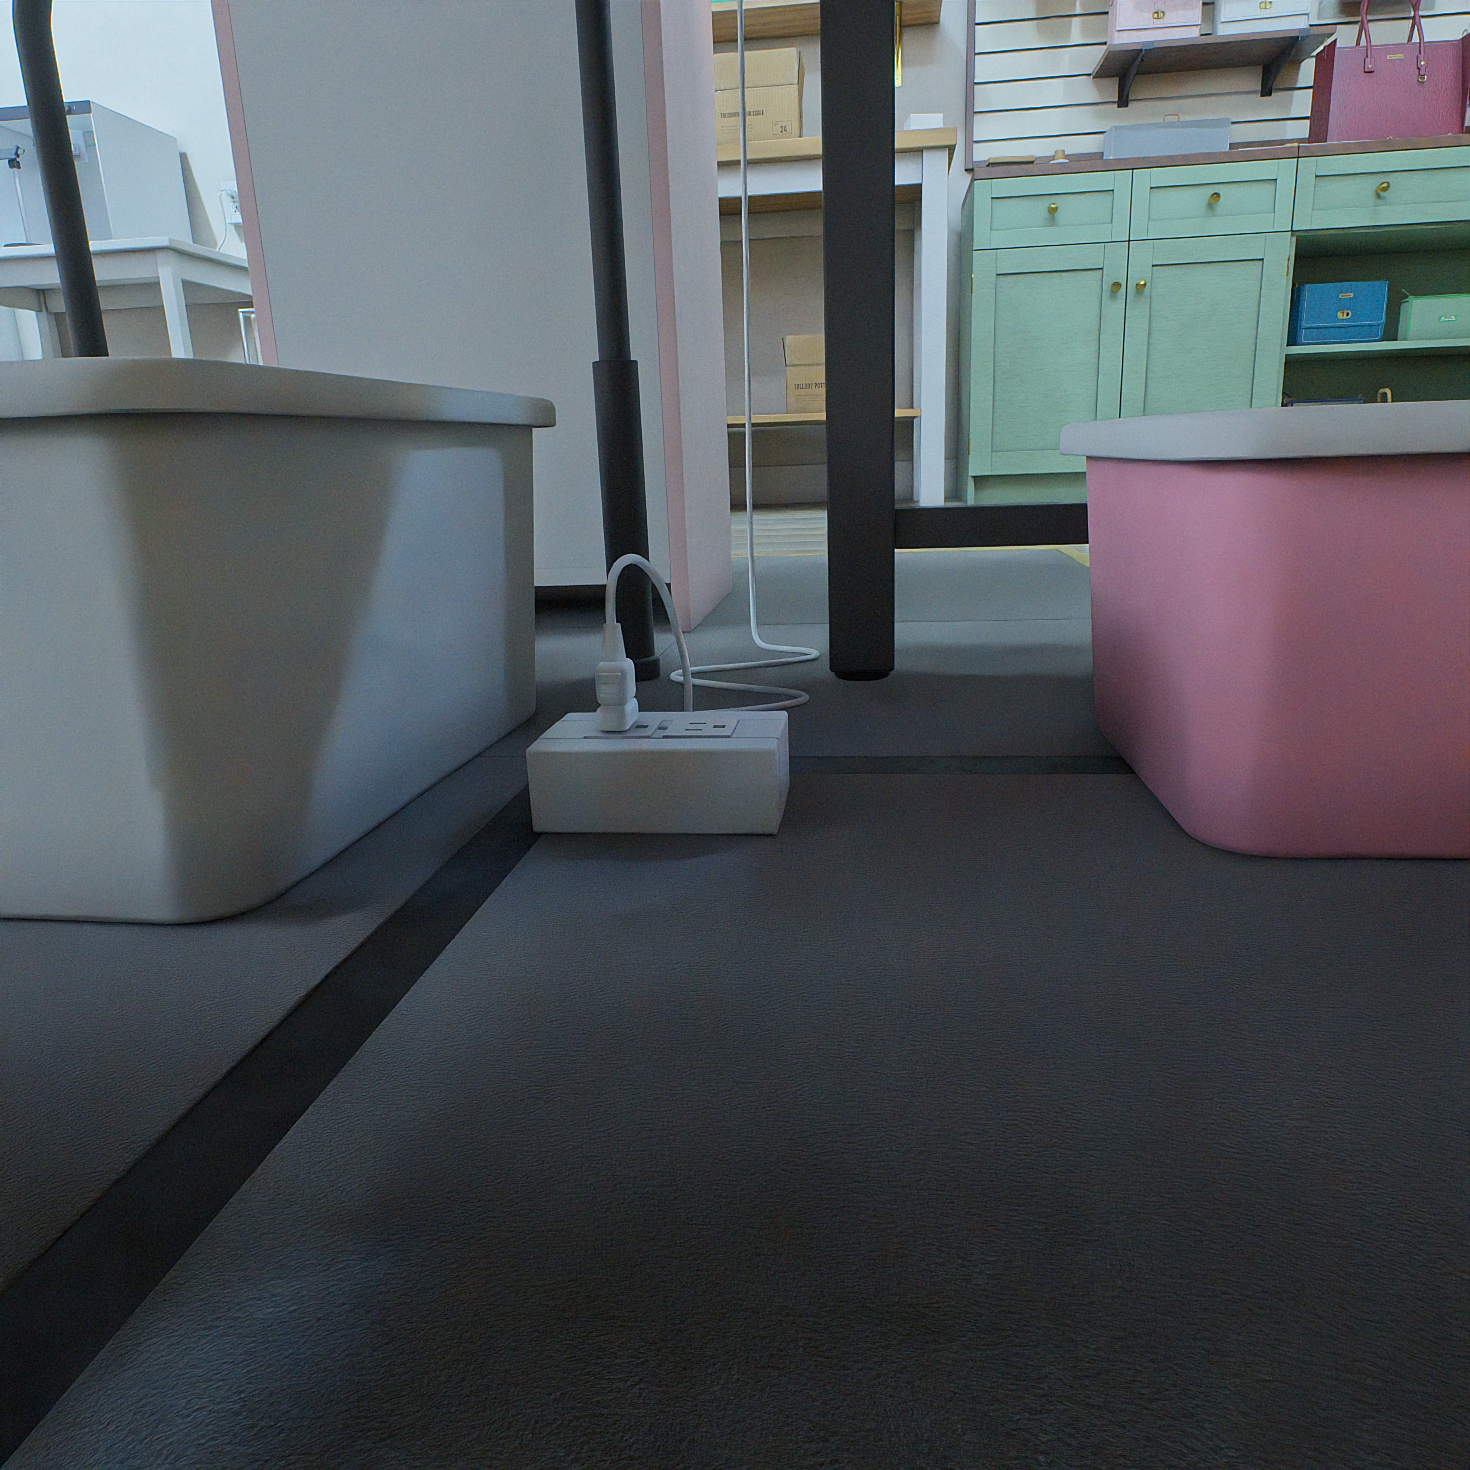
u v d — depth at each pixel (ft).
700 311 3.813
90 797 1.375
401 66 3.252
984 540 2.643
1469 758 1.426
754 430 11.470
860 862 1.570
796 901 1.444
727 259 11.058
